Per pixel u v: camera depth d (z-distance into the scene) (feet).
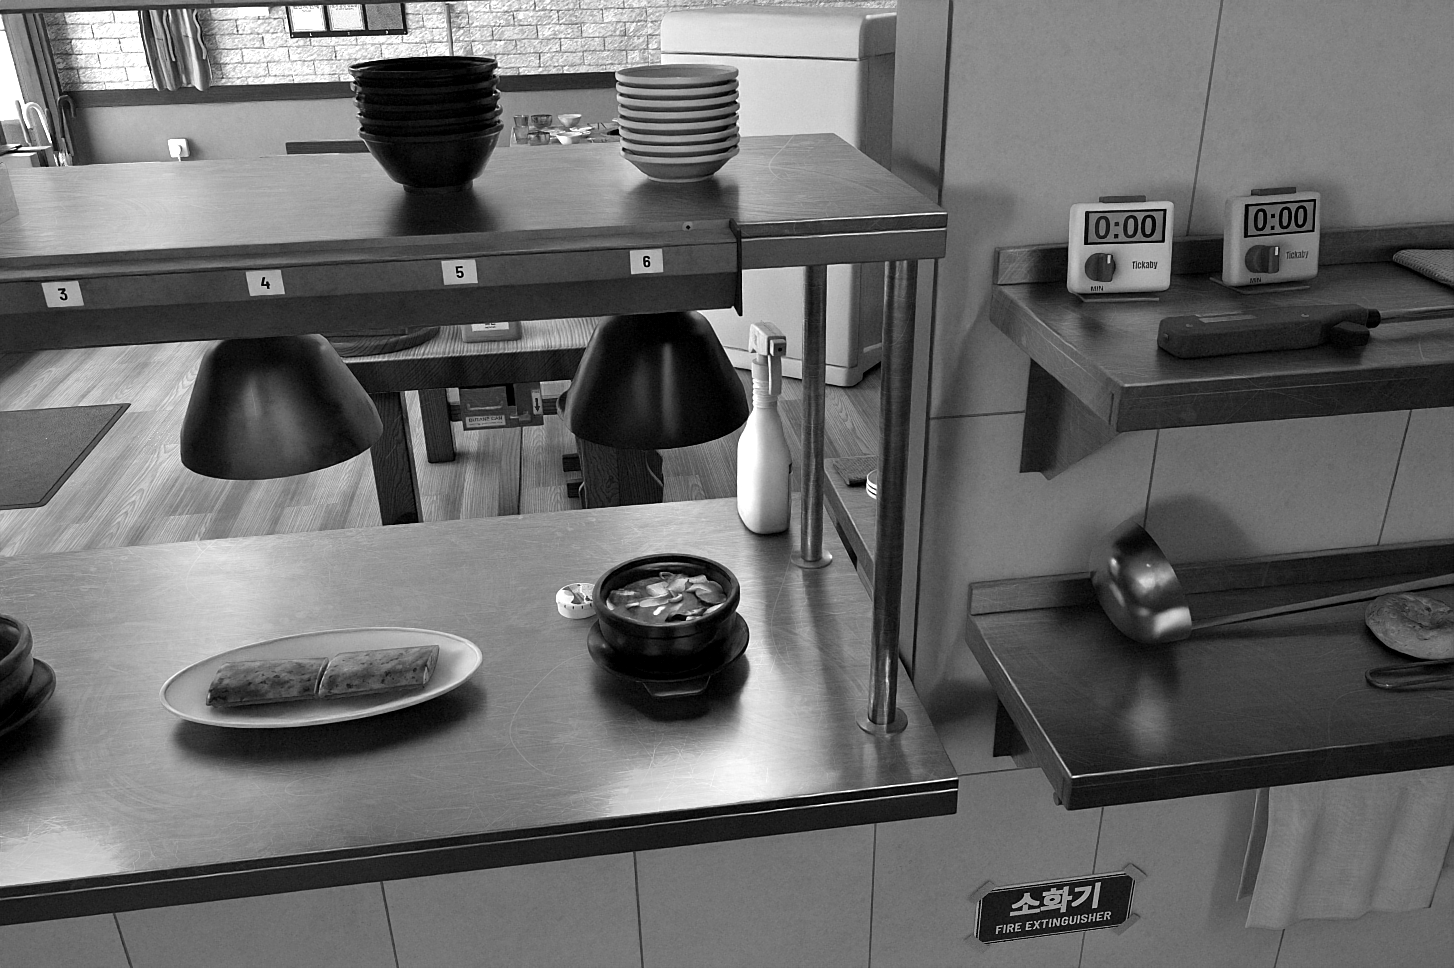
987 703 3.889
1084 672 3.395
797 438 13.318
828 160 3.453
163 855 3.101
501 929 3.996
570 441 13.364
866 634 3.997
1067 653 3.485
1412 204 3.352
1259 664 3.415
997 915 4.299
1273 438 3.615
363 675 3.673
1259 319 2.695
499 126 3.101
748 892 4.087
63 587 4.390
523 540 4.657
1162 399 2.562
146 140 19.714
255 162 3.605
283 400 3.187
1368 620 3.531
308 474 12.687
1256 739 3.106
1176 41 3.059
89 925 3.742
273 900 3.805
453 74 2.928
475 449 13.210
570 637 4.015
